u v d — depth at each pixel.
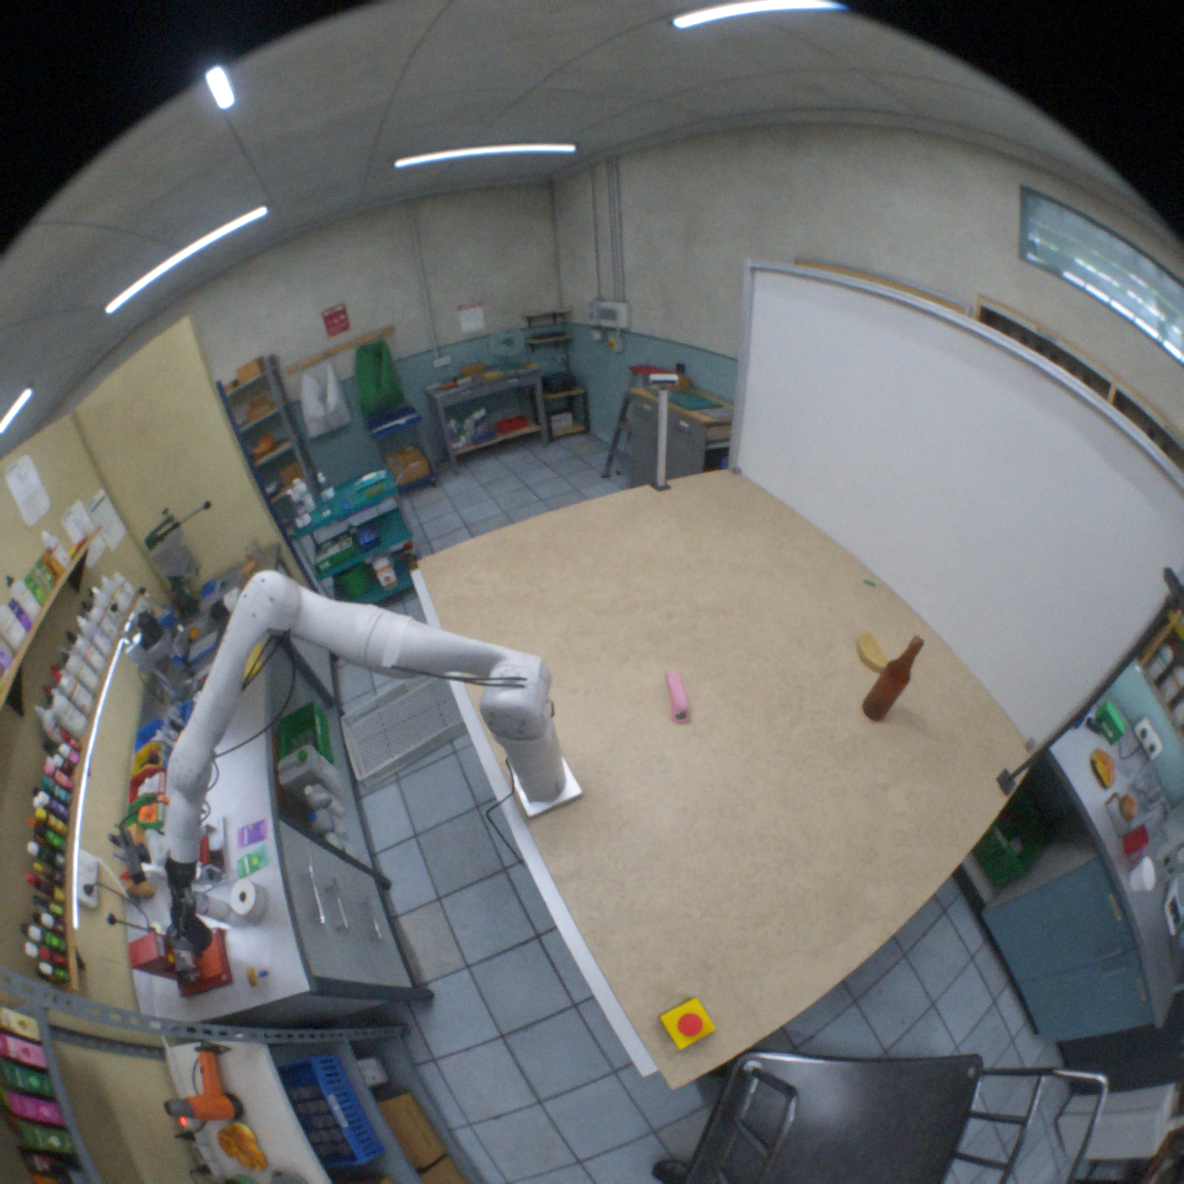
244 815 0.943
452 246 1.992
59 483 0.498
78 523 0.685
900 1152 0.721
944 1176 0.550
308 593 0.599
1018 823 1.401
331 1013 1.146
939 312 0.480
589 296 2.545
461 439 3.445
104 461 0.751
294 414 2.612
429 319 2.536
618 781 0.913
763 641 1.098
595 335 2.749
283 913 0.808
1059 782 1.226
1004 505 0.690
